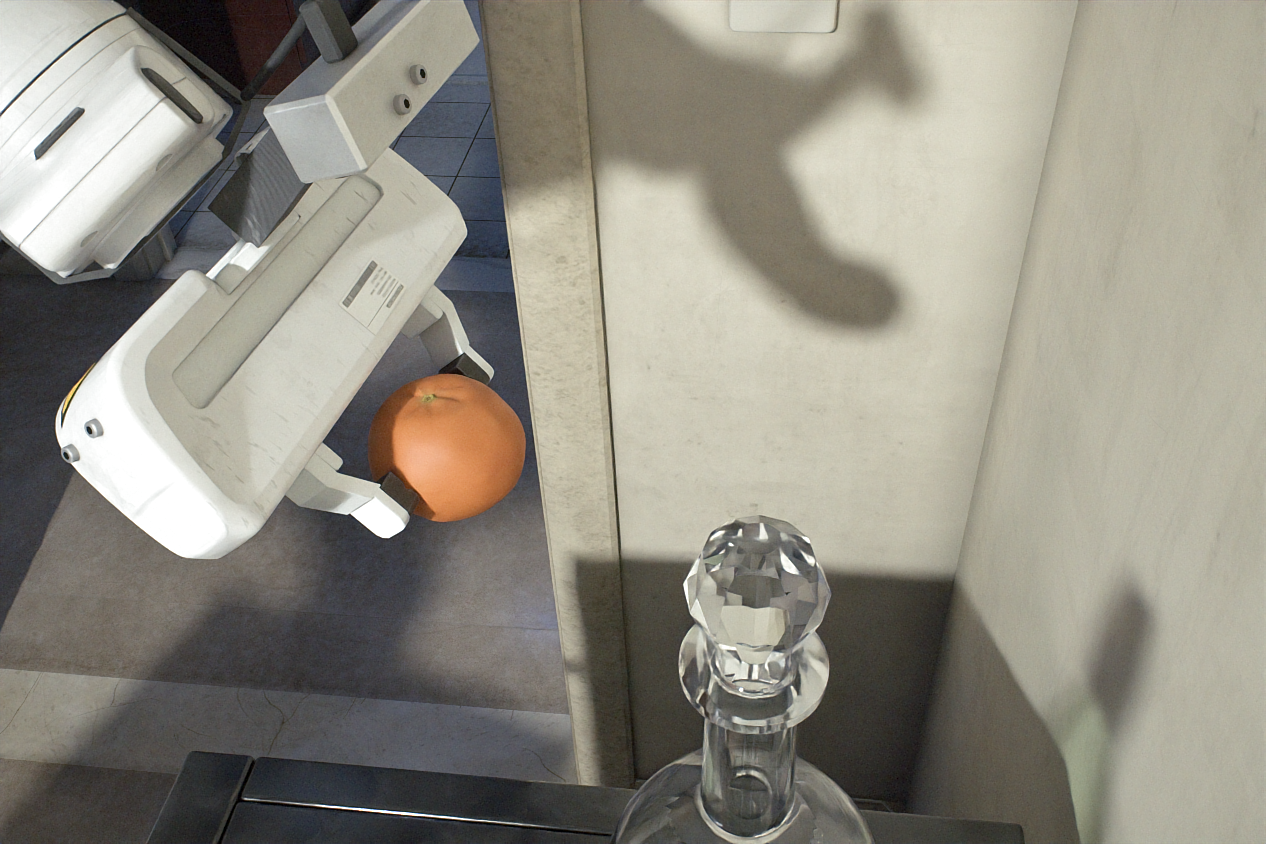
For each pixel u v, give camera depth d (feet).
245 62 10.564
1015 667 2.891
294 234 1.467
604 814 2.127
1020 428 2.976
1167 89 1.960
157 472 1.226
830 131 2.882
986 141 2.850
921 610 4.014
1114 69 2.286
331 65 1.134
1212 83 1.753
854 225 3.049
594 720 4.609
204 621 6.061
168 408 1.240
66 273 1.341
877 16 2.680
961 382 3.346
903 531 3.772
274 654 5.882
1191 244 1.807
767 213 3.057
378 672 5.774
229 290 1.363
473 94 10.606
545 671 5.741
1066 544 2.463
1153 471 1.931
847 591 3.995
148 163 1.150
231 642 5.950
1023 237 3.013
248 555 6.402
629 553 4.001
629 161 3.004
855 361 3.342
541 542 6.394
